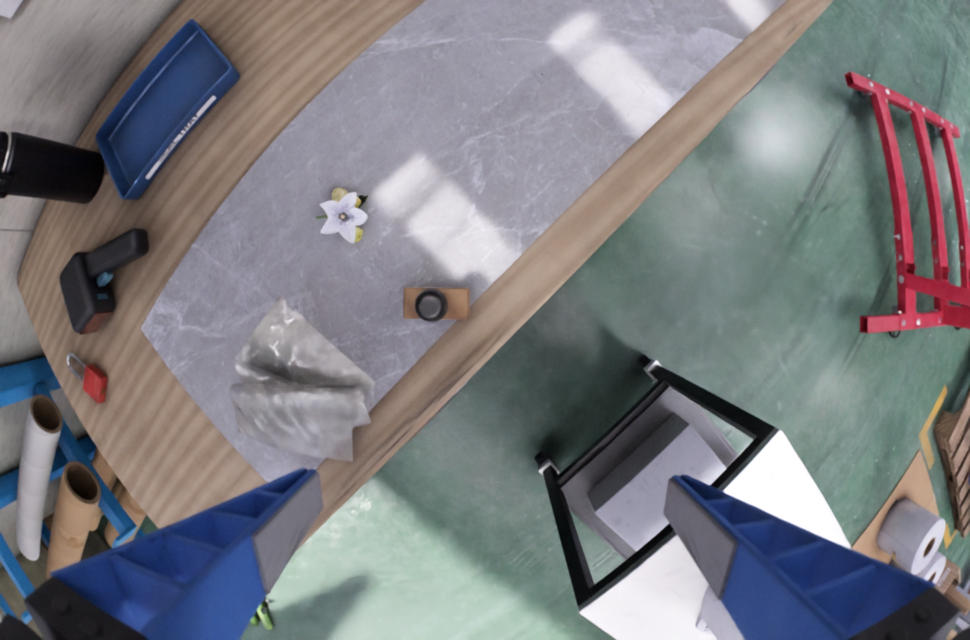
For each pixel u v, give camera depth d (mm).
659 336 1267
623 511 974
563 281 475
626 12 445
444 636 1346
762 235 1245
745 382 1282
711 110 459
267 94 452
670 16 445
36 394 600
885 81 1189
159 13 419
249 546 79
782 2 440
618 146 460
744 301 1261
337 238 465
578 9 445
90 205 457
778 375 1282
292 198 461
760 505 604
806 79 1198
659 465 965
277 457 484
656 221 1240
